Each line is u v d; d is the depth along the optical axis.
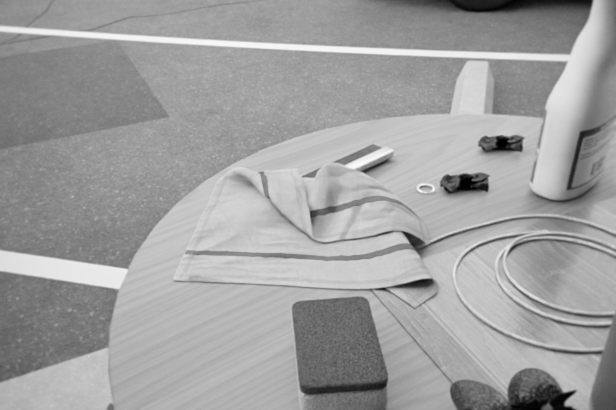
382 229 0.612
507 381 0.473
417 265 0.575
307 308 0.504
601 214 0.659
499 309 0.540
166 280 0.594
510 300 0.549
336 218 0.652
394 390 0.470
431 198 0.702
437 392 0.467
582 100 0.624
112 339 0.529
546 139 0.657
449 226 0.653
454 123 0.868
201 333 0.530
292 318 0.502
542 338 0.509
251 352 0.509
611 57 0.619
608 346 0.401
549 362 0.487
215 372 0.492
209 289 0.580
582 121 0.630
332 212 0.658
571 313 0.533
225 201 0.710
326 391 0.437
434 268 0.591
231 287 0.581
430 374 0.482
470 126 0.858
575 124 0.632
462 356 0.495
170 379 0.488
